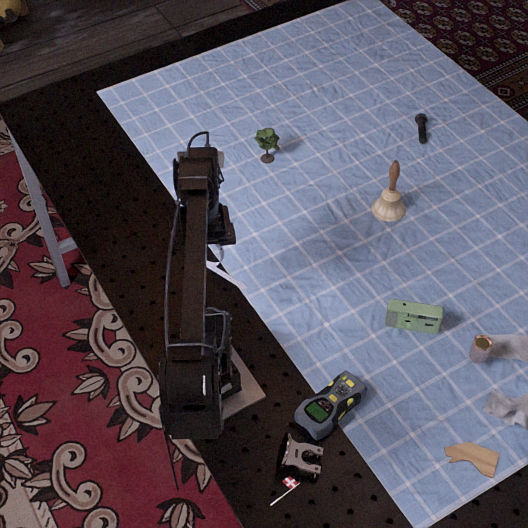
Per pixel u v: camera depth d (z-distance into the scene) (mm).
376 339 1697
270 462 1525
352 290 1781
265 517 1457
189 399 1115
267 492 1487
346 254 1847
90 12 3925
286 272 1817
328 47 2349
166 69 2297
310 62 2305
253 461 1527
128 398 2547
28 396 2559
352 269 1818
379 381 1632
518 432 1554
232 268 1827
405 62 2297
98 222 1926
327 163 2039
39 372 2615
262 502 1475
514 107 3404
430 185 1983
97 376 2601
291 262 1835
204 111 2177
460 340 1691
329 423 1533
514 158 2038
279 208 1943
